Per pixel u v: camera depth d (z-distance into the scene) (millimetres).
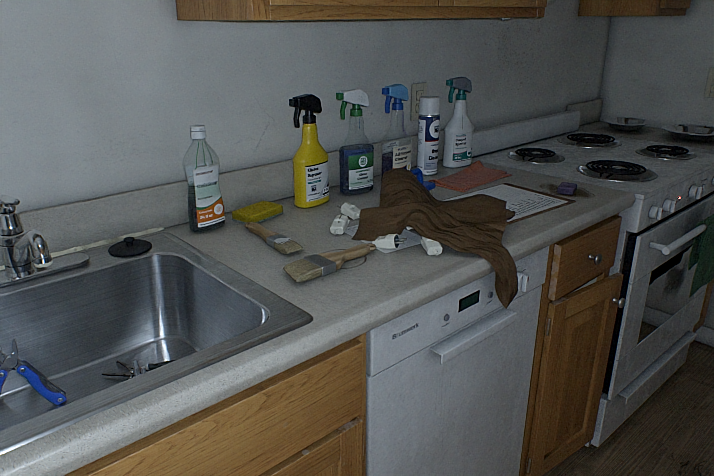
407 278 1093
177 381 788
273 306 985
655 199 1654
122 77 1223
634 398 2025
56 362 1122
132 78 1237
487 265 1175
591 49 2503
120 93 1229
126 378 1120
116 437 705
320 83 1575
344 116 1529
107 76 1202
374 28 1652
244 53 1398
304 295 1029
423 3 1305
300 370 923
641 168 1850
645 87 2510
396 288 1052
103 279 1150
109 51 1192
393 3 1245
